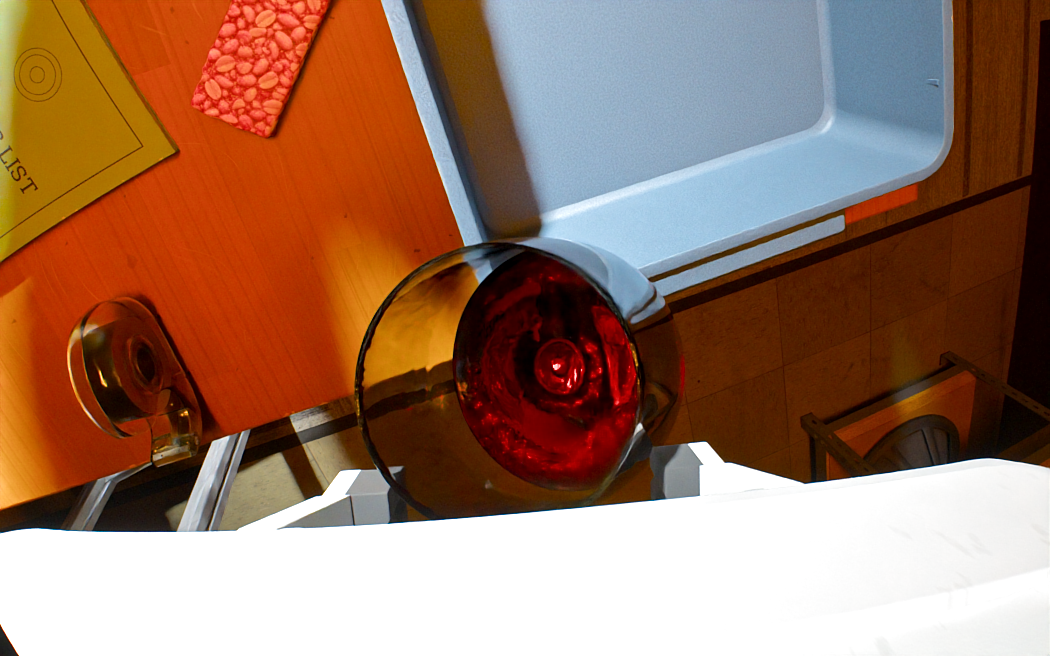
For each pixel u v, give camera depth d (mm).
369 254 357
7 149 264
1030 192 1751
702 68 376
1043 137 1683
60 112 269
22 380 313
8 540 80
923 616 69
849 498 97
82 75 267
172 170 305
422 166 348
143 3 271
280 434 1277
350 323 368
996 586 71
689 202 363
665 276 313
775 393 1703
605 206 383
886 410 1720
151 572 78
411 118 336
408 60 235
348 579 79
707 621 69
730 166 401
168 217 312
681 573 79
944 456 1815
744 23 373
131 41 276
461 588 77
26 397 317
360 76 319
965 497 94
